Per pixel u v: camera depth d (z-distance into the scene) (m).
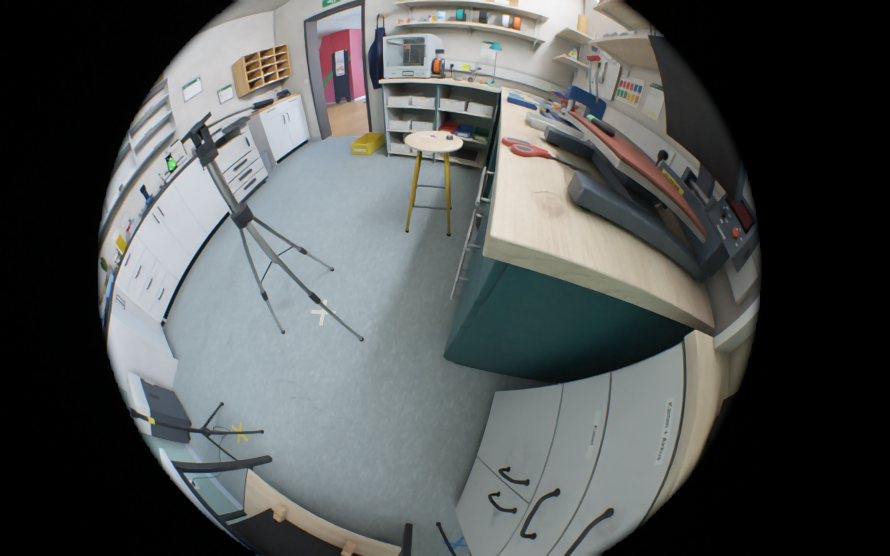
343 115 3.409
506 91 1.106
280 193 1.721
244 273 1.170
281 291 1.116
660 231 0.180
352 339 0.993
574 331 0.340
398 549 0.233
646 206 0.217
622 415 0.159
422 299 1.140
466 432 0.755
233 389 0.711
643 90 0.283
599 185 0.215
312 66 1.499
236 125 1.033
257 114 1.414
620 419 0.158
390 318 1.070
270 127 1.690
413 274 1.228
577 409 0.276
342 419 0.758
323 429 0.712
